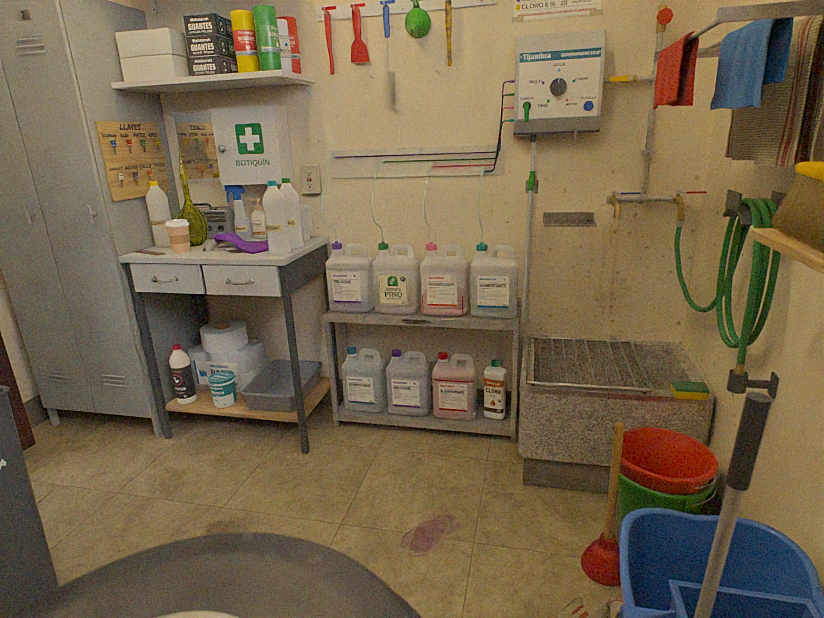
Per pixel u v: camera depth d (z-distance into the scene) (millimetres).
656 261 2040
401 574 1575
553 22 1858
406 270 2240
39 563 1461
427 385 2289
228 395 2274
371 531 1752
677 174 1924
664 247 2016
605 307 2144
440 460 2118
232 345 2386
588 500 1856
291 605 549
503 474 2016
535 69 1813
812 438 1116
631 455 1710
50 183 2031
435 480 1997
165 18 2173
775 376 1282
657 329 2124
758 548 1130
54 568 1652
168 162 2355
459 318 2106
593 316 2167
